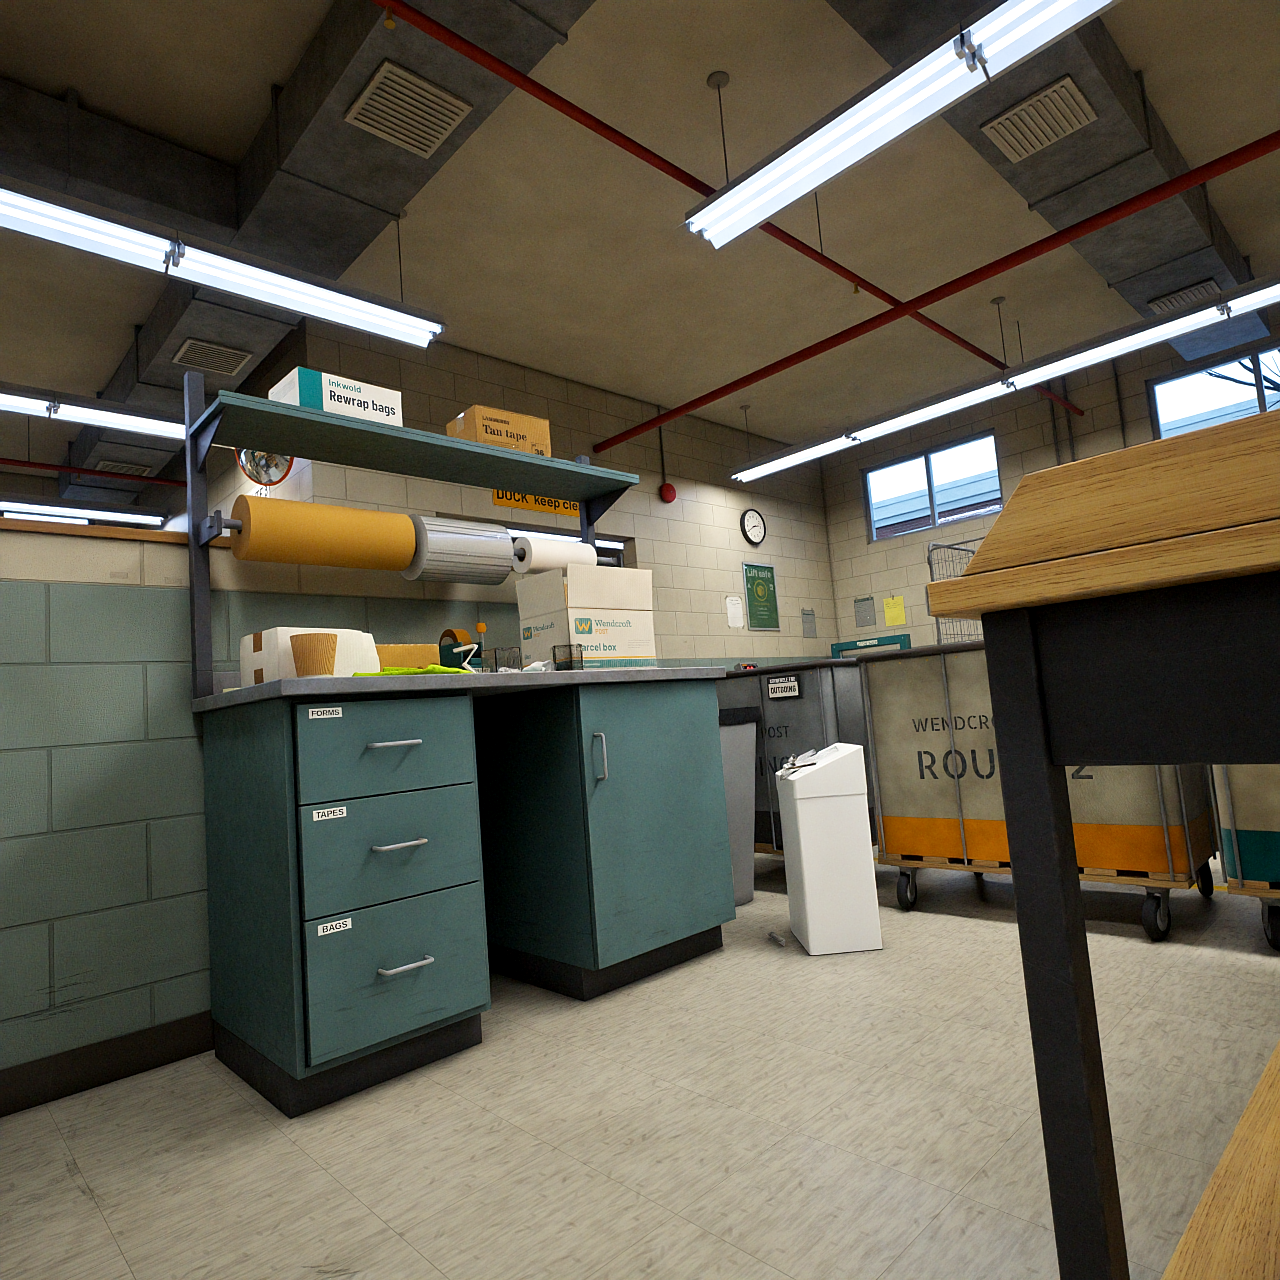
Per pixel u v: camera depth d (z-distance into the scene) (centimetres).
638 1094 162.2
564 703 224.6
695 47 319.3
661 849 234.8
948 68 268.2
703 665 689.5
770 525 782.1
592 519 305.7
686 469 705.3
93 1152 156.5
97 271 434.6
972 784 265.9
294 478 491.4
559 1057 183.1
